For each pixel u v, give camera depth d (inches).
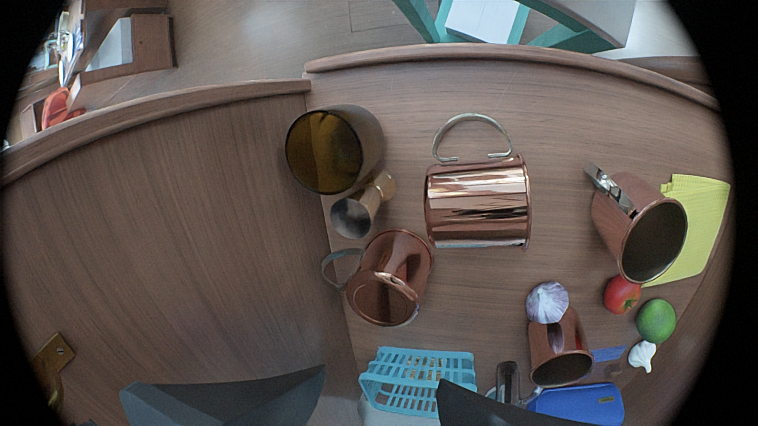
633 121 6.67
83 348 3.04
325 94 11.00
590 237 9.55
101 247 3.90
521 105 8.53
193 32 47.83
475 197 7.76
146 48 42.70
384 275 10.04
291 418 2.63
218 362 7.25
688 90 4.09
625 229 6.07
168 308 5.68
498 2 23.02
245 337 8.64
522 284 11.91
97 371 3.23
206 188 6.99
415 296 10.06
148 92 62.46
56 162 2.67
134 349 4.44
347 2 36.73
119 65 37.09
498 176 7.60
